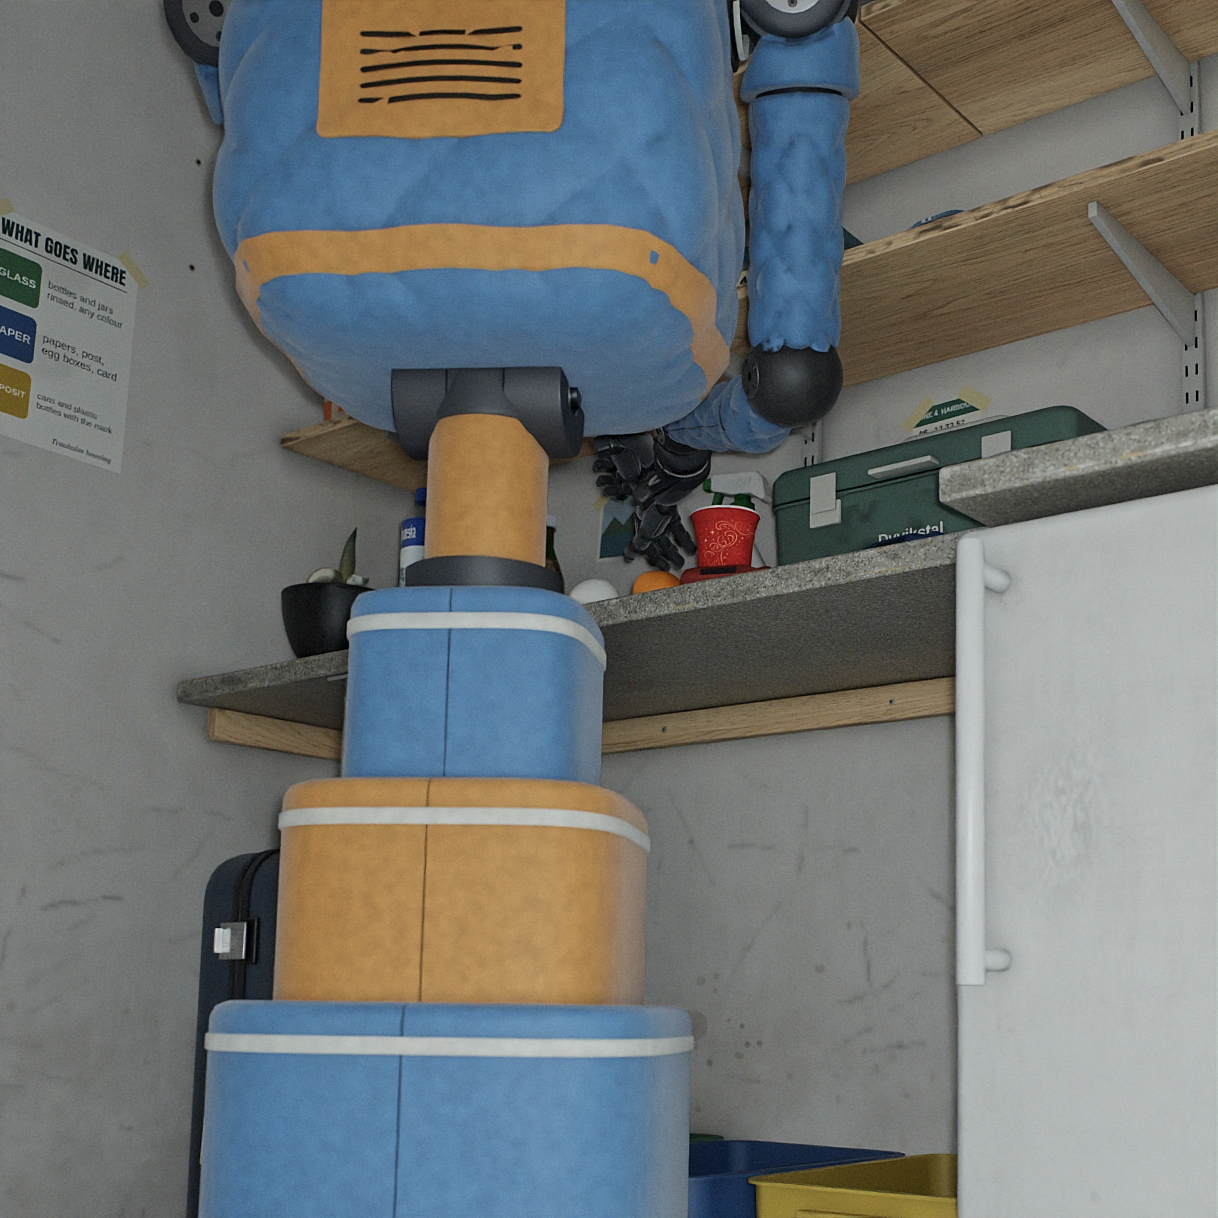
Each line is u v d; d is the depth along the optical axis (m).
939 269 1.775
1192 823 1.146
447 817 1.148
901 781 2.014
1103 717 1.196
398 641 1.209
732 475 2.115
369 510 2.503
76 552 2.100
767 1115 2.084
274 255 1.189
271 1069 1.102
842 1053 2.024
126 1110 2.110
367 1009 1.101
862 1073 2.003
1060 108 1.958
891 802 2.020
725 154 1.256
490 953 1.136
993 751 1.250
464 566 1.244
